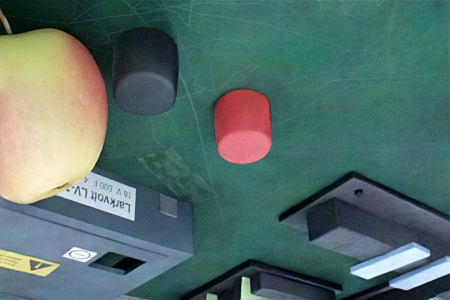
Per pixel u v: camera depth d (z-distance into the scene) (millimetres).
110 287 366
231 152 252
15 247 303
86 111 189
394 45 229
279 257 424
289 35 221
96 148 199
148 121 266
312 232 337
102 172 301
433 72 245
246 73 239
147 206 315
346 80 246
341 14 212
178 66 222
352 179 314
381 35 223
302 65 236
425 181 331
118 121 264
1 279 344
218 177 315
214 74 239
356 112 267
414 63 239
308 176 319
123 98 215
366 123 276
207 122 269
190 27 214
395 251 350
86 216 283
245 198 338
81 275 345
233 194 333
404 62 238
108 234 295
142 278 354
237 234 384
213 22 213
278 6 207
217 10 208
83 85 189
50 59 182
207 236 384
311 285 459
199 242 392
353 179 313
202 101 254
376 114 270
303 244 405
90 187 291
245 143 246
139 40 210
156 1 202
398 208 348
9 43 180
